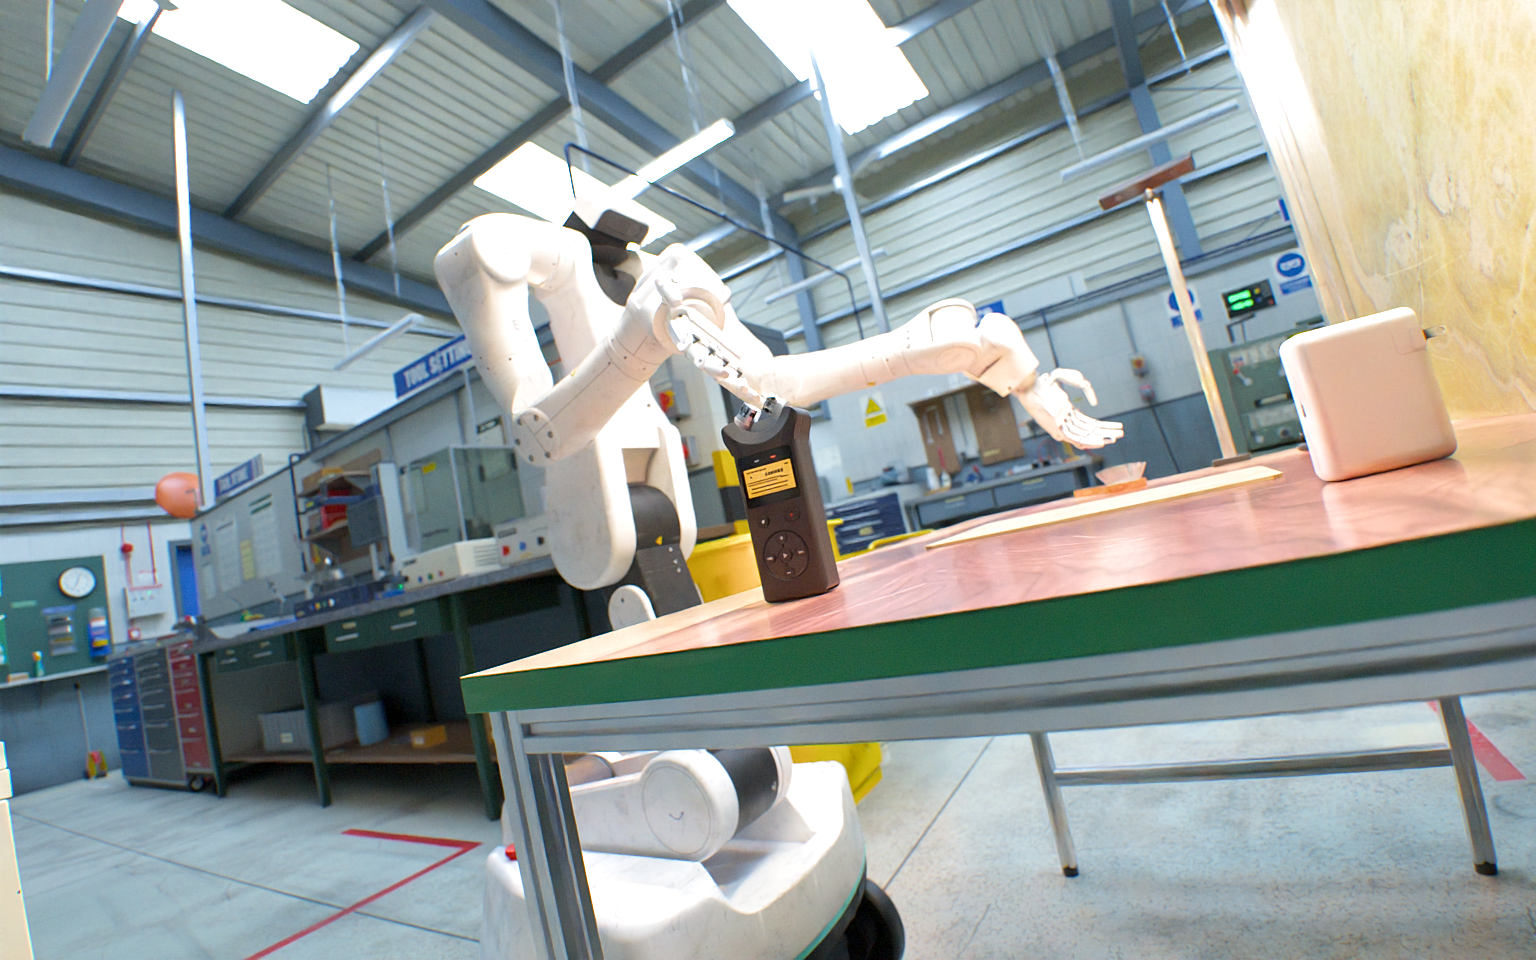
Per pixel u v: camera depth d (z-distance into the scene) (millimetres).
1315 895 1098
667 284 629
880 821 1833
